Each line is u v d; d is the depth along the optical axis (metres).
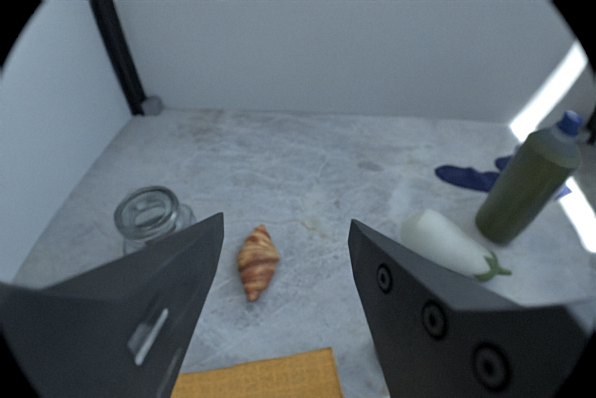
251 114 0.742
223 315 0.389
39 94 0.447
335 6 0.557
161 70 0.685
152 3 0.566
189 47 0.639
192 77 0.696
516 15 0.520
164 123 0.718
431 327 0.054
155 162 0.612
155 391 0.058
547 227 0.488
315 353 0.341
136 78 0.688
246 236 0.480
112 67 0.642
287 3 0.559
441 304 0.052
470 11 0.532
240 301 0.403
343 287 0.418
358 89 0.692
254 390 0.311
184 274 0.069
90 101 0.584
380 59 0.632
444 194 0.546
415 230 0.406
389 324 0.072
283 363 0.332
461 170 0.587
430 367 0.055
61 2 0.447
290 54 0.640
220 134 0.681
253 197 0.541
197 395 0.305
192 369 0.341
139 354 0.051
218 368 0.343
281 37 0.613
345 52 0.628
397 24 0.572
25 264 0.433
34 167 0.455
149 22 0.597
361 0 0.544
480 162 0.614
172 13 0.582
